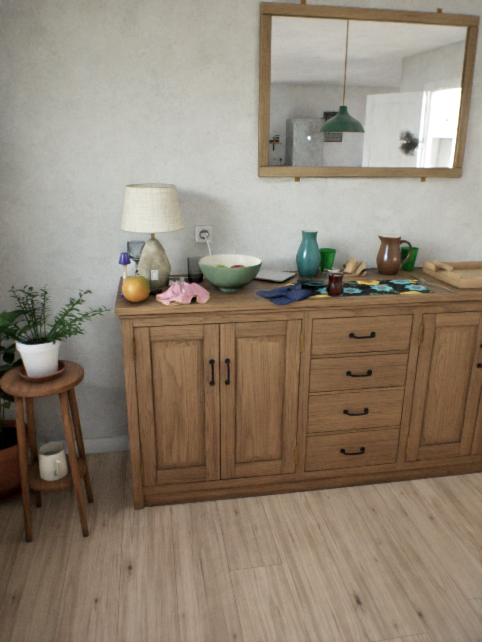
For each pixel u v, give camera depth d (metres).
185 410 2.132
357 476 2.389
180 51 2.153
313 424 2.250
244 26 2.163
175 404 2.117
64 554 1.989
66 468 2.067
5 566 1.925
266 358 2.120
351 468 2.355
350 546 2.045
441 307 2.178
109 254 2.362
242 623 1.710
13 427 2.402
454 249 2.633
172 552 2.009
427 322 2.188
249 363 2.114
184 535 2.097
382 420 2.302
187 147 2.276
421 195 2.517
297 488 2.355
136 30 2.103
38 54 2.071
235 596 1.814
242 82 2.230
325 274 2.377
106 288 2.407
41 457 2.006
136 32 2.105
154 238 2.186
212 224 2.396
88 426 2.604
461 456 2.439
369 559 1.981
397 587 1.853
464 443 2.418
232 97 2.242
